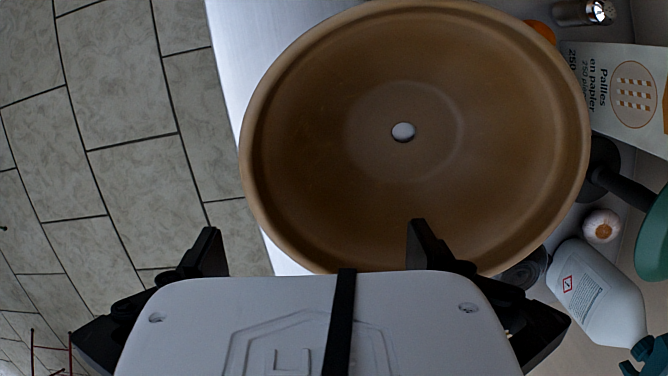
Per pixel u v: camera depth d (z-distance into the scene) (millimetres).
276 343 87
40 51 1154
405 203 411
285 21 364
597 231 434
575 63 355
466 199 395
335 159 396
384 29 292
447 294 104
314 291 108
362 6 245
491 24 267
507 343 83
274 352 83
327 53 297
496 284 134
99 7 1114
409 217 402
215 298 105
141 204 1407
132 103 1260
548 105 311
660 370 241
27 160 1317
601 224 429
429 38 313
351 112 391
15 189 1363
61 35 1139
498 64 318
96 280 1547
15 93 1207
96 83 1223
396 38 312
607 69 302
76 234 1453
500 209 369
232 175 1374
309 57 288
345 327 88
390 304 100
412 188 418
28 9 1080
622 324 319
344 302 99
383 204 408
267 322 95
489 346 82
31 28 1113
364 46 314
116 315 120
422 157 413
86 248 1480
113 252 1489
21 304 1627
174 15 1152
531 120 337
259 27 365
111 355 101
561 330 105
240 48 373
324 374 71
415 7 250
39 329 1699
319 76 323
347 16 247
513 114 351
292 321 94
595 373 530
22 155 1308
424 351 81
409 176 420
